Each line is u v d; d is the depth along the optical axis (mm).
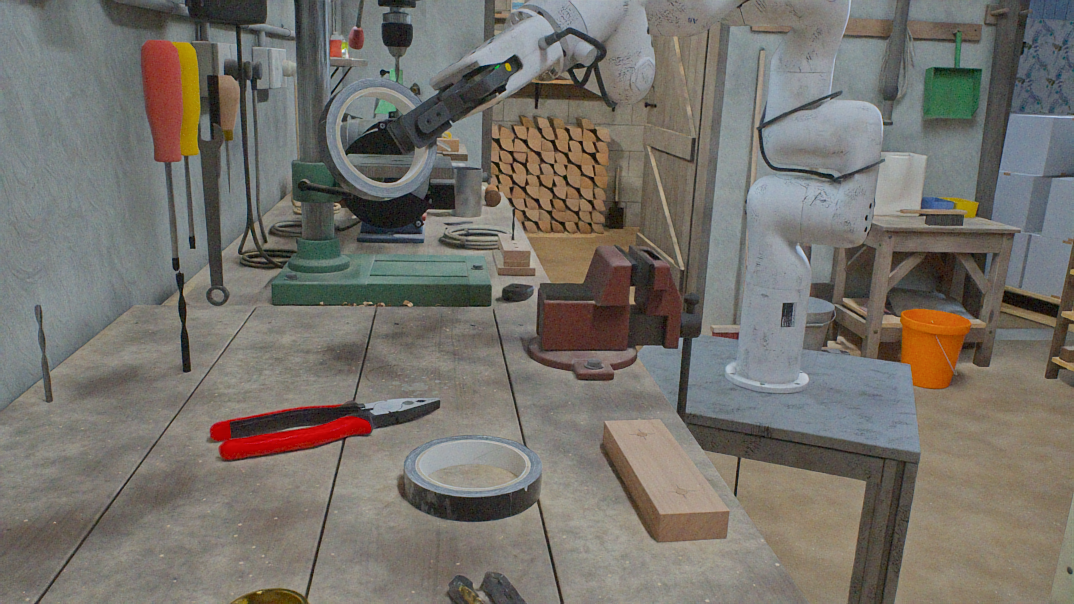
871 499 1458
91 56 964
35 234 832
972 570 2183
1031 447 2945
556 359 920
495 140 6566
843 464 1122
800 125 1170
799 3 1090
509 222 1958
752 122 3806
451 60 3597
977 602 2048
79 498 616
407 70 3589
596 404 828
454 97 758
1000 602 2052
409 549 568
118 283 1051
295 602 480
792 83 1165
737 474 1609
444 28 3560
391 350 961
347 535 582
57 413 759
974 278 3681
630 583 540
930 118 3888
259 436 690
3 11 767
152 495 625
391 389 846
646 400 843
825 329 3591
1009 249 3626
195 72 758
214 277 890
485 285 1248
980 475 2718
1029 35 5422
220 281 892
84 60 945
